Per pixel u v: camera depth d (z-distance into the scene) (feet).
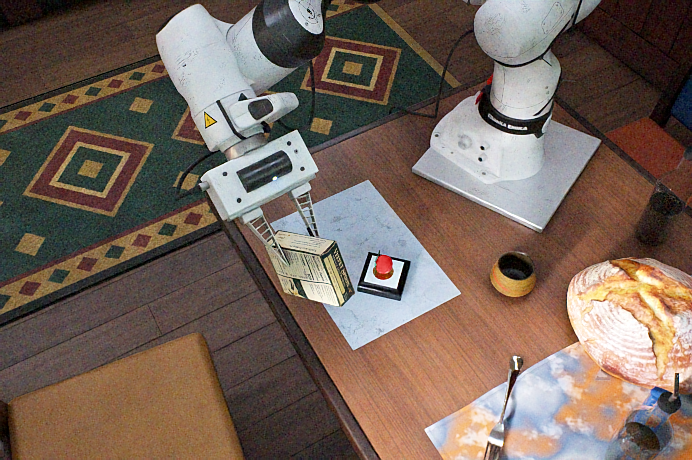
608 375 3.551
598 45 9.161
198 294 6.850
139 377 4.594
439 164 4.444
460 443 3.351
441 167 4.427
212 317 6.682
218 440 4.317
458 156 4.443
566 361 3.611
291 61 2.987
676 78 5.736
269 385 6.229
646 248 4.056
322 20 3.058
